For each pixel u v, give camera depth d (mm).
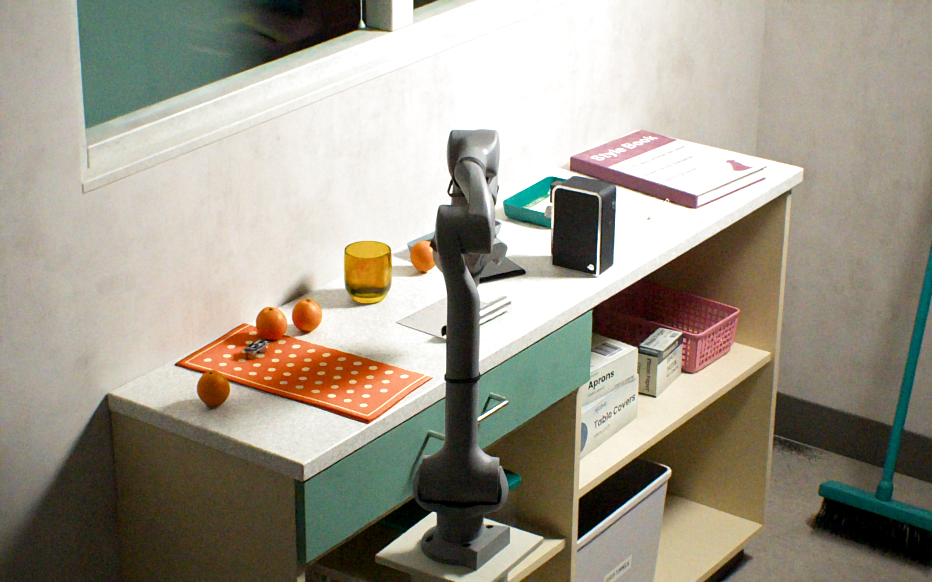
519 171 3939
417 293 3488
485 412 3251
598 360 3821
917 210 4539
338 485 3032
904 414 4394
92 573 3220
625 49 4150
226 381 3093
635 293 4310
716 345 4148
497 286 3517
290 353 3266
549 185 3916
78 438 3119
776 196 3984
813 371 4830
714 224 3800
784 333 4844
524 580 3791
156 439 3118
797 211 4718
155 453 3130
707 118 4503
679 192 3859
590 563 3852
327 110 3417
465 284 2803
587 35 4020
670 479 4467
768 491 4343
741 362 4167
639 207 3854
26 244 2934
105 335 3113
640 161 3999
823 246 4707
